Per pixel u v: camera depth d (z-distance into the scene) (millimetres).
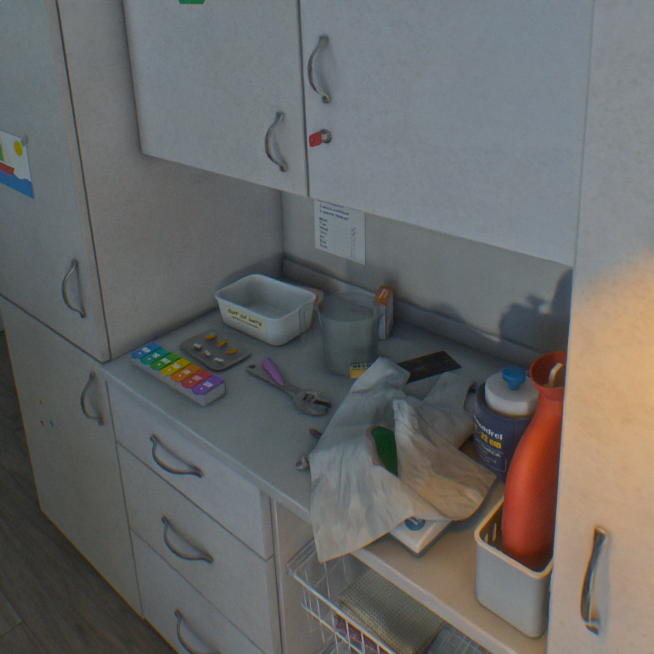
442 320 1360
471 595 795
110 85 1224
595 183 551
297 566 1087
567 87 693
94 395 1372
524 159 746
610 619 644
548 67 702
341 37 883
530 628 736
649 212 527
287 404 1164
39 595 1638
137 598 1484
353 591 1144
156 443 1210
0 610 1601
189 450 1148
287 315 1329
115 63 1225
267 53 986
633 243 541
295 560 1098
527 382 986
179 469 1191
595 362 590
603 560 634
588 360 594
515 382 956
